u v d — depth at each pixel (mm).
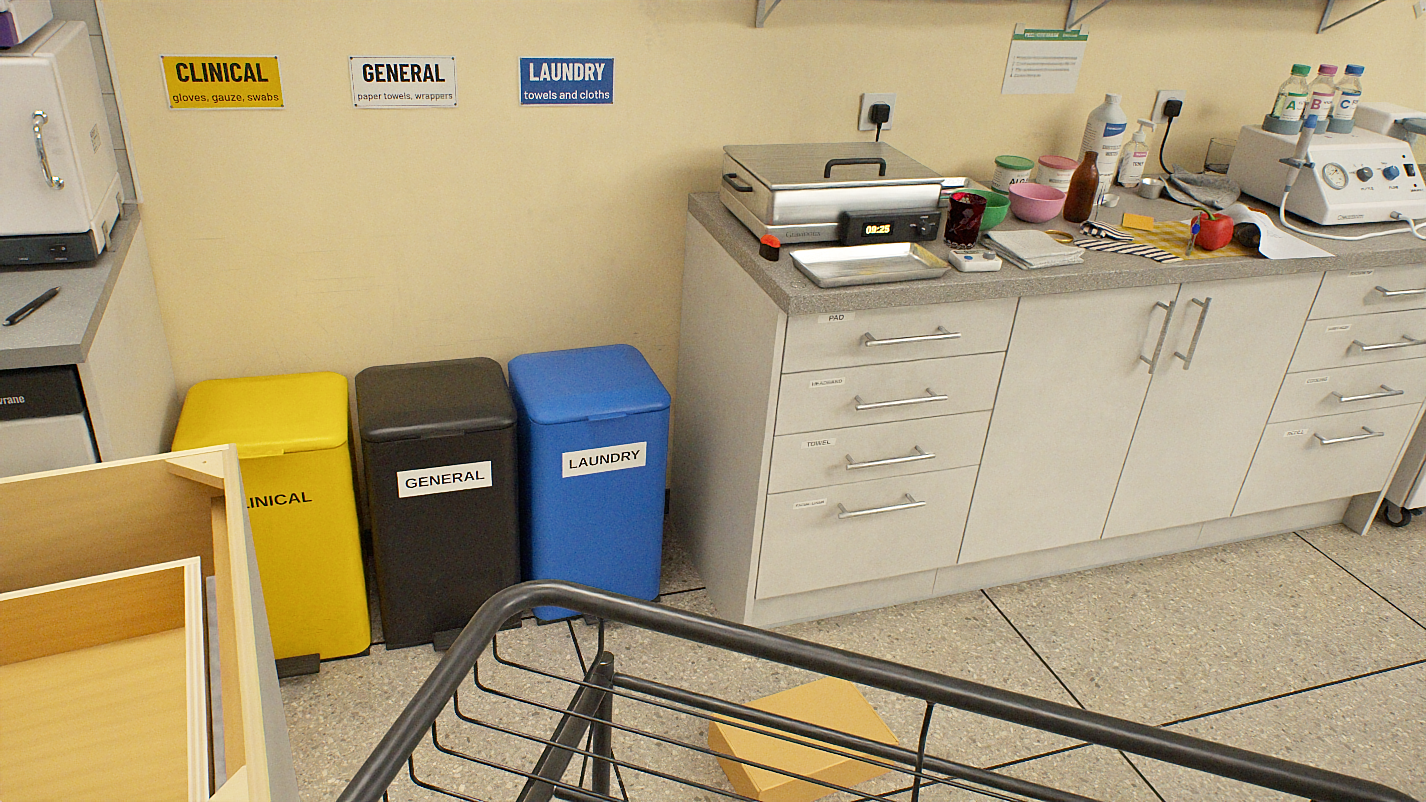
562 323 2340
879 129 2335
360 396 2044
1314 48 2665
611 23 2054
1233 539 2750
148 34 1806
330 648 2128
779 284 1836
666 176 2250
